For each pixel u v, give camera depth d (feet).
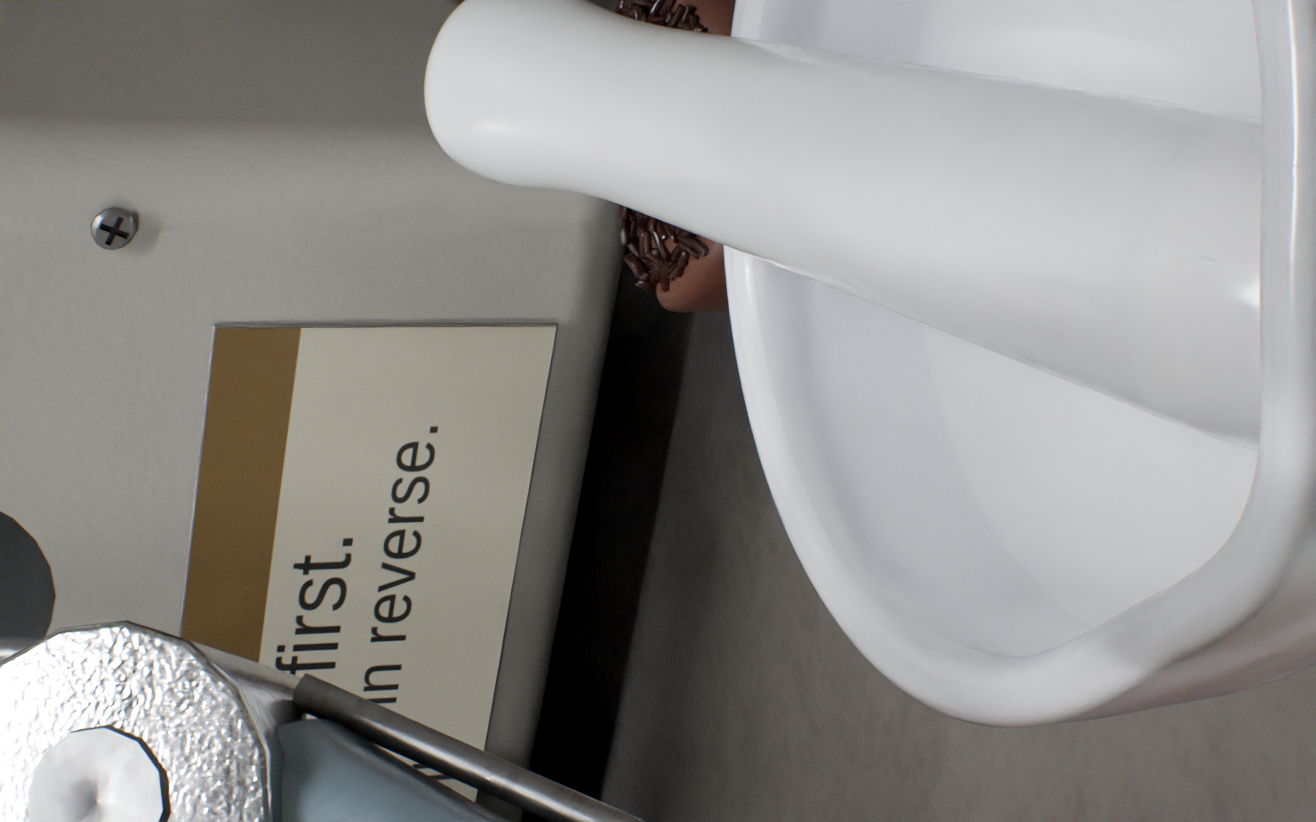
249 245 1.243
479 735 1.409
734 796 1.340
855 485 0.921
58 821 0.459
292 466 1.298
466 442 1.326
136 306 1.237
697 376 1.371
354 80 1.326
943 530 0.913
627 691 1.456
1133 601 0.876
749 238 0.876
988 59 0.961
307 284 1.262
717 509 1.352
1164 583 0.878
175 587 1.310
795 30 0.940
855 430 0.936
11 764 0.465
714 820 1.361
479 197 1.279
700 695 1.374
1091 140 0.792
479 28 0.932
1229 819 0.970
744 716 1.328
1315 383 0.669
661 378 1.410
